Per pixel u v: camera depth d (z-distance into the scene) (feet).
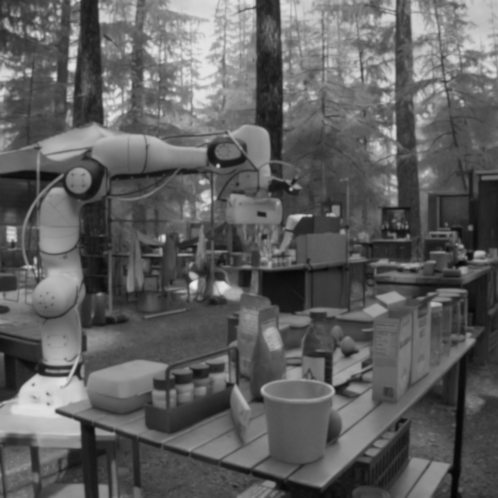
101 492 5.315
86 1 30.853
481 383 11.954
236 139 4.833
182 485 7.233
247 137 4.853
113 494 4.319
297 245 14.629
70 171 4.569
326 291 15.793
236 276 41.325
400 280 10.707
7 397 7.708
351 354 4.979
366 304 25.612
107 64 78.433
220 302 25.696
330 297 16.038
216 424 3.234
